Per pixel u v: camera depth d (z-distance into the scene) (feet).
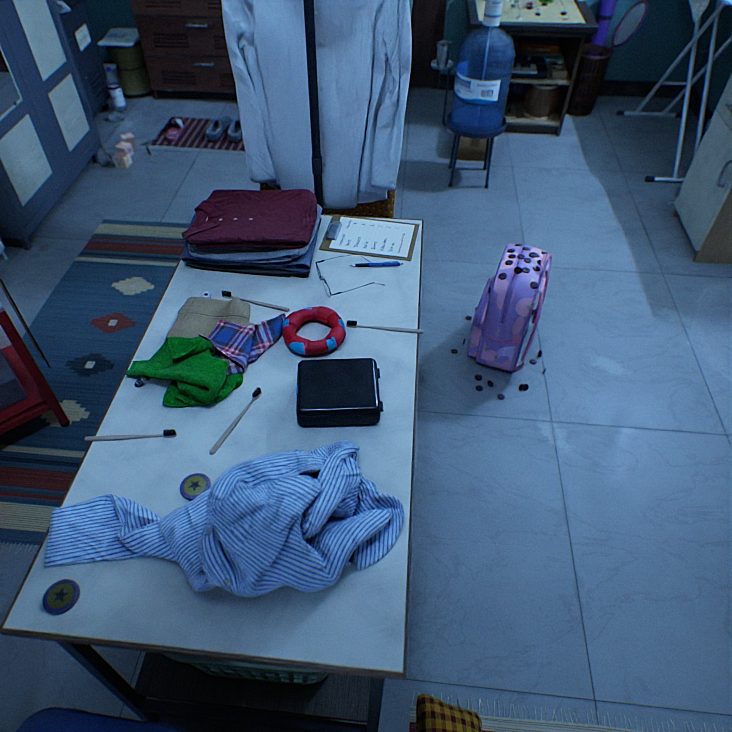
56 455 6.684
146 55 12.268
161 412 4.010
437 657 5.224
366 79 5.235
